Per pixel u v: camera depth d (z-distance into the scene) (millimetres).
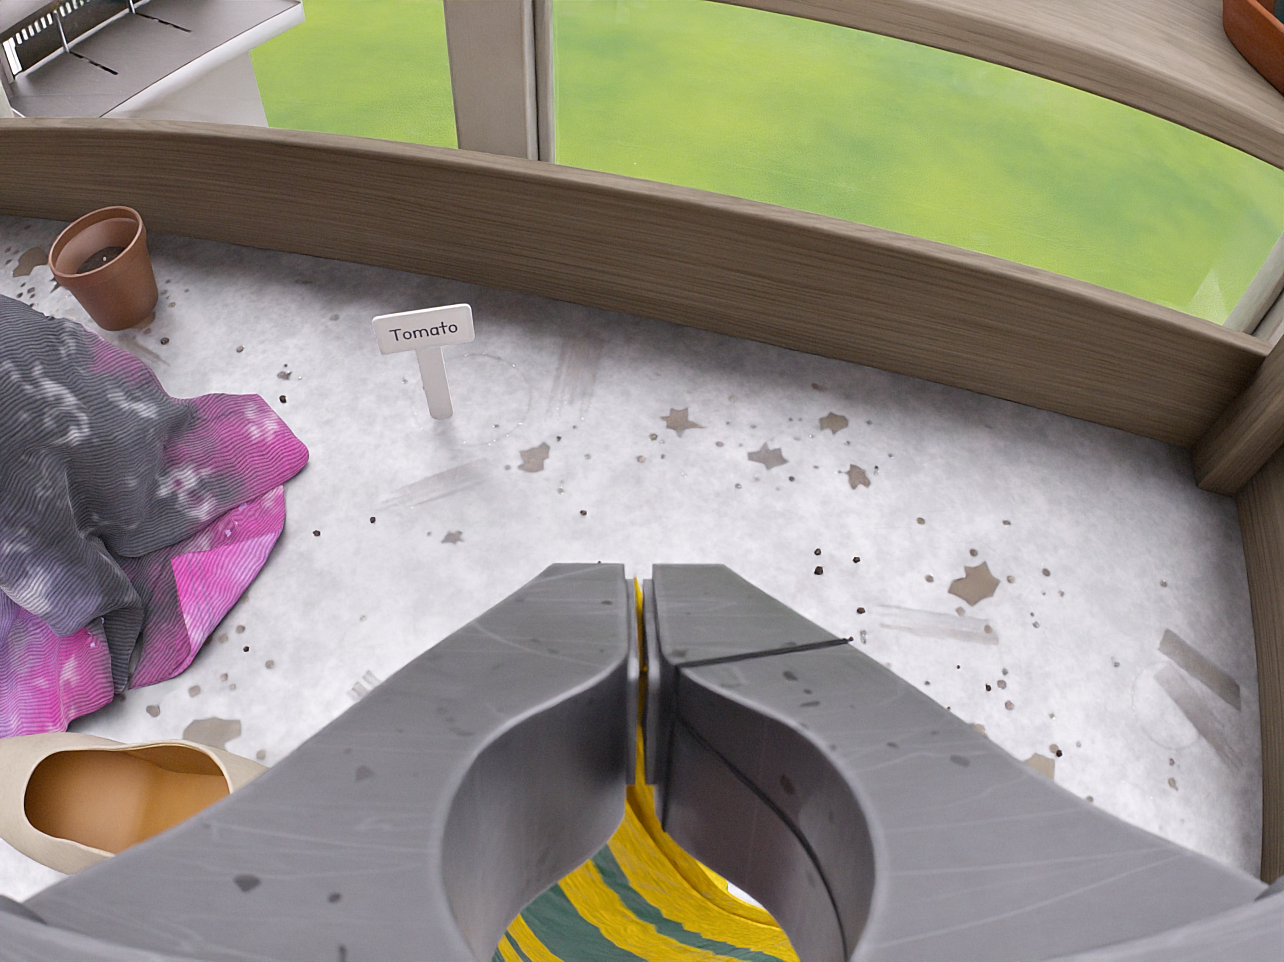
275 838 53
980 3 247
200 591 460
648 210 529
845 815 61
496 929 71
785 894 72
